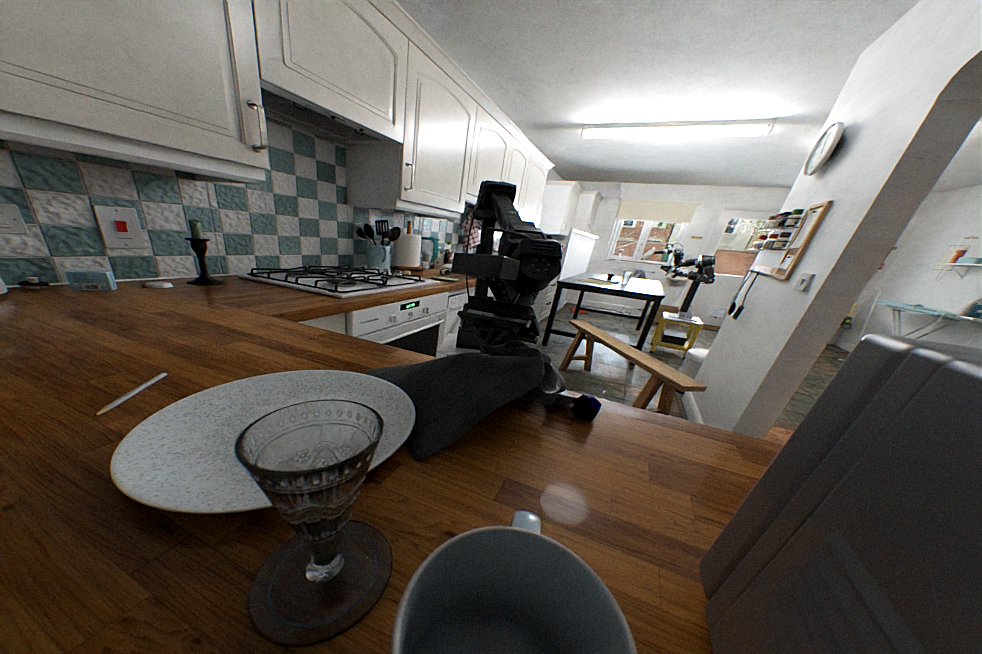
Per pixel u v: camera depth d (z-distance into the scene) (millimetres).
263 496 254
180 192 1030
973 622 86
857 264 1086
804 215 1445
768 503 184
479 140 1912
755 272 1647
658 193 4617
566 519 281
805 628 134
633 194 4739
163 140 734
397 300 1197
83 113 625
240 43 800
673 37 1477
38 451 299
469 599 189
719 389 1706
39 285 793
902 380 130
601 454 375
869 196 1052
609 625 141
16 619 180
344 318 1017
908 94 1039
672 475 351
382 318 1155
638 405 1730
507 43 1645
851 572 122
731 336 1801
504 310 446
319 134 1361
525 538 173
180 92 734
